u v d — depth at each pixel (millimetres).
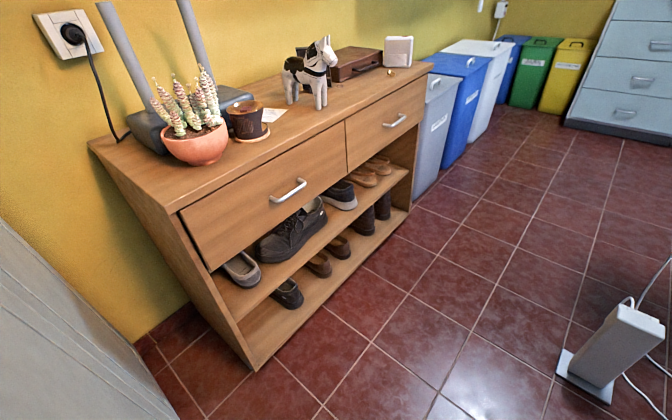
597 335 827
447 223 1509
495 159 1929
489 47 1871
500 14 2349
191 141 540
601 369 859
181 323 1172
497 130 2231
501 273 1257
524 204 1577
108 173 792
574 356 934
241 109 645
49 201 733
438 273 1278
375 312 1159
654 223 1410
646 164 1772
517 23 2499
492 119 2379
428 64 1030
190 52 847
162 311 1096
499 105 2577
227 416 924
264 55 1024
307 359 1040
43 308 493
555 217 1487
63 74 669
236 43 936
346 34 1279
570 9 2251
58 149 709
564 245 1346
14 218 696
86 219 806
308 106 808
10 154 652
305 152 726
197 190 540
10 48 597
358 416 900
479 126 2065
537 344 1024
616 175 1712
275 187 694
